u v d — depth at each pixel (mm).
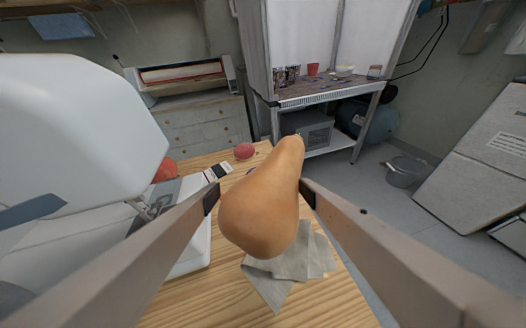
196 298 203
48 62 107
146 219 206
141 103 167
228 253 244
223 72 1292
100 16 1163
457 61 1022
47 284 169
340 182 1264
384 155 1485
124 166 124
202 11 1303
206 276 222
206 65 1234
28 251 203
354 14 1073
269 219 92
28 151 93
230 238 99
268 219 92
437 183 886
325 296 191
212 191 99
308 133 1166
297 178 124
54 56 117
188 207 71
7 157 92
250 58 987
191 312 192
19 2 902
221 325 180
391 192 1135
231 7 1271
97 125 107
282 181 111
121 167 121
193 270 214
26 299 123
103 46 1259
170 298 206
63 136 94
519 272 709
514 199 638
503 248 789
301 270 213
